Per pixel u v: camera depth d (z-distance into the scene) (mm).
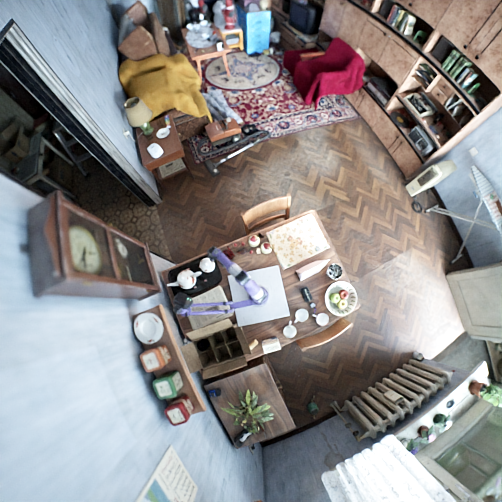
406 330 2101
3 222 373
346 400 1782
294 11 2415
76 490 252
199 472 703
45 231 414
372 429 1258
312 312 1413
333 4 1871
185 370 851
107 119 1334
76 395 416
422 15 1141
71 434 334
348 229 2344
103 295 713
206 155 2511
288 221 1550
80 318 573
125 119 1820
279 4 2699
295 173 2483
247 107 2714
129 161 1628
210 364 1177
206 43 2433
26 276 413
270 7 2934
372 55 1927
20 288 382
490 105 1121
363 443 1291
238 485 910
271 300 1414
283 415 1223
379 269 2251
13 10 361
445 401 1124
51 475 229
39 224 460
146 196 2144
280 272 1468
